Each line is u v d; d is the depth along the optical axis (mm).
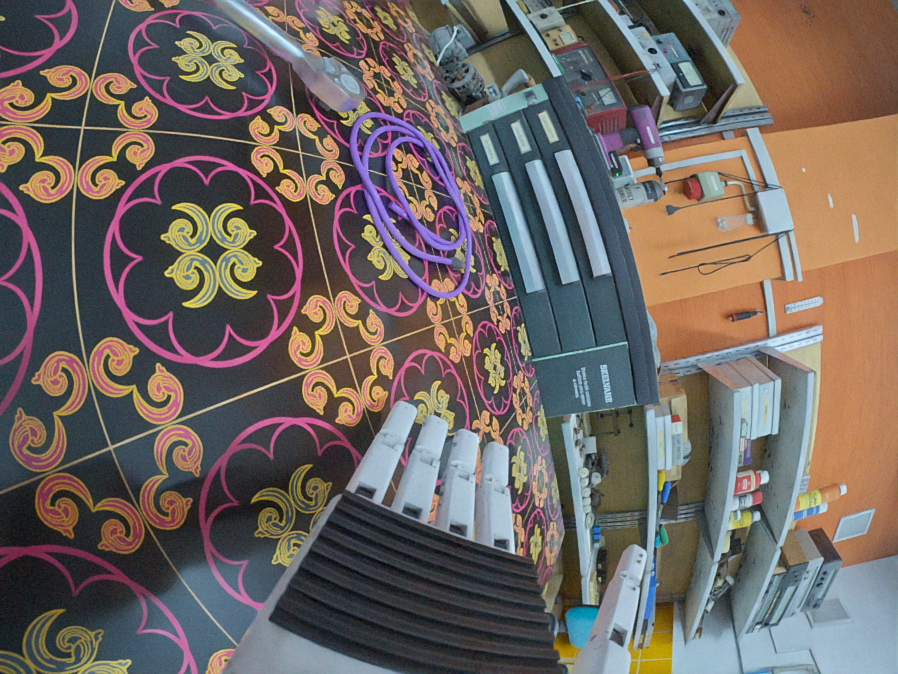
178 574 69
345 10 218
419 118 313
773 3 415
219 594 79
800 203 594
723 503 810
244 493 106
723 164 733
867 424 604
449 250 306
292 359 143
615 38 729
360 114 219
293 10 154
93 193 62
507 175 656
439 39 902
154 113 80
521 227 665
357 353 181
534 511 380
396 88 281
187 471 88
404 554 80
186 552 75
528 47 1084
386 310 210
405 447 199
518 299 733
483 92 1076
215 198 114
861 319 604
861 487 607
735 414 734
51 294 50
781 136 562
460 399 270
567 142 591
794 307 810
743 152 666
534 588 81
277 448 125
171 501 78
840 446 702
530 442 404
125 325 77
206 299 109
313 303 159
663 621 1153
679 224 880
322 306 164
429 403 231
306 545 74
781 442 764
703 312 1060
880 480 536
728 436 808
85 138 54
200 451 95
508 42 1116
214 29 98
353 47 223
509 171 668
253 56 127
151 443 78
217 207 115
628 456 1300
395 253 222
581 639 695
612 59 918
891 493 485
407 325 227
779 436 786
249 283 128
